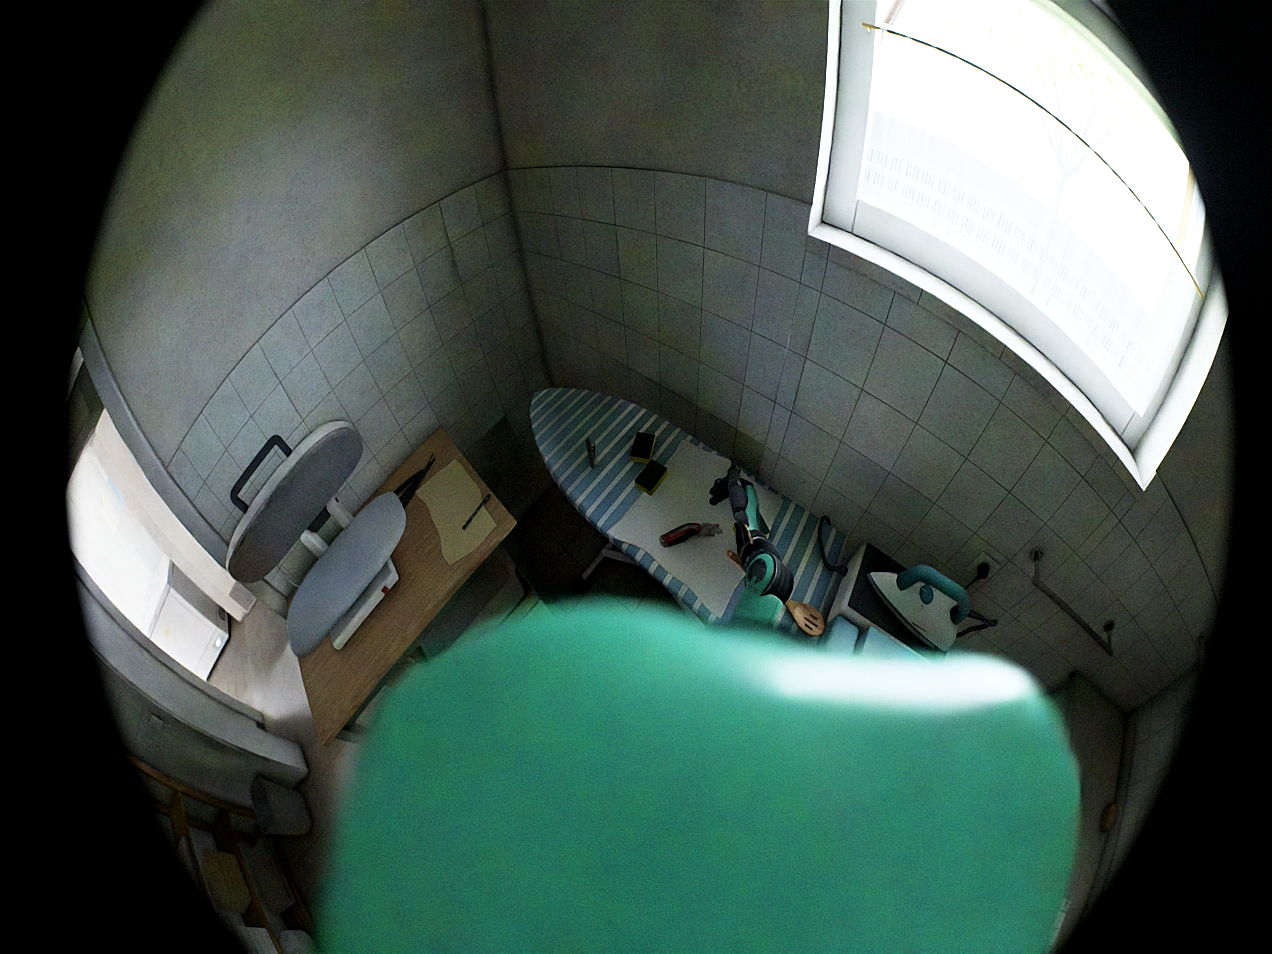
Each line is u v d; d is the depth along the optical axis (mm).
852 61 374
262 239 426
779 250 645
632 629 59
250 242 392
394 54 488
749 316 791
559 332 1415
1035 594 484
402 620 793
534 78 720
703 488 943
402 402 1086
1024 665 561
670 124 622
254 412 564
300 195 483
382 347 940
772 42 388
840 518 924
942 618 514
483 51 708
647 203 786
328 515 810
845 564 817
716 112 546
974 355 449
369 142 594
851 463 803
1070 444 322
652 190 753
